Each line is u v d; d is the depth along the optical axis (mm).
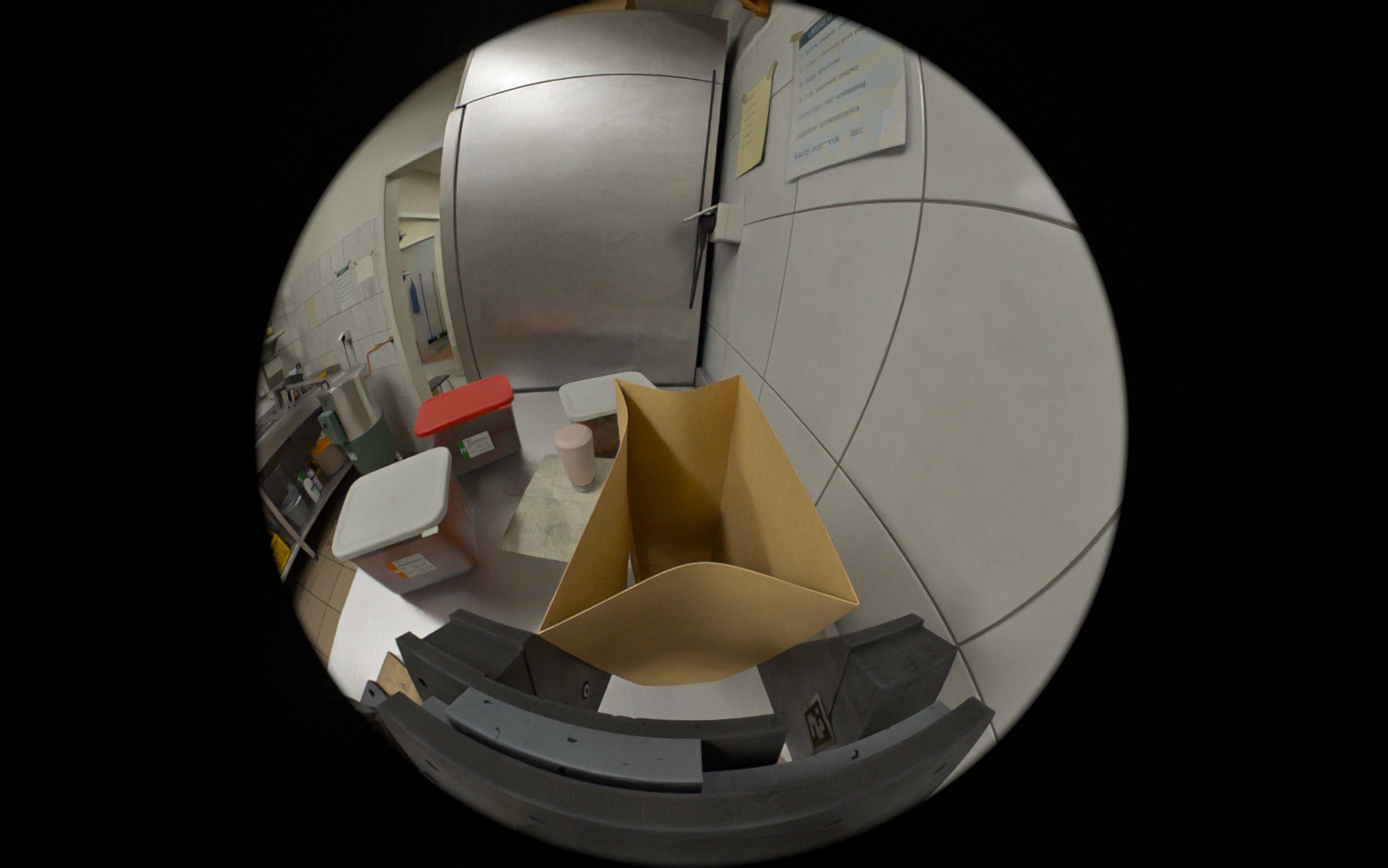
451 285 454
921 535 143
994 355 88
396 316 903
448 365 3009
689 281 597
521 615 229
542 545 313
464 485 370
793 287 296
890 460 179
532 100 234
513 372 634
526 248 466
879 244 157
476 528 310
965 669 70
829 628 201
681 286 601
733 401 149
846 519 229
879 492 190
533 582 268
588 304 582
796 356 310
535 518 347
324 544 562
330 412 569
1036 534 57
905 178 106
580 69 207
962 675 70
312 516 504
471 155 274
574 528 345
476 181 324
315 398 614
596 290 567
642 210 477
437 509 196
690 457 153
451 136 213
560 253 495
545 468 434
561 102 262
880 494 188
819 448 275
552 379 673
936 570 124
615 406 427
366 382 808
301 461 600
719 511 209
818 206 216
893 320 163
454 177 294
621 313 613
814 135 172
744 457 137
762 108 240
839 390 239
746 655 93
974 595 88
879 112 86
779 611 58
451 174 284
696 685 197
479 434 376
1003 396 85
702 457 159
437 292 3232
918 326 142
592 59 192
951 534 118
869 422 202
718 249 569
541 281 522
